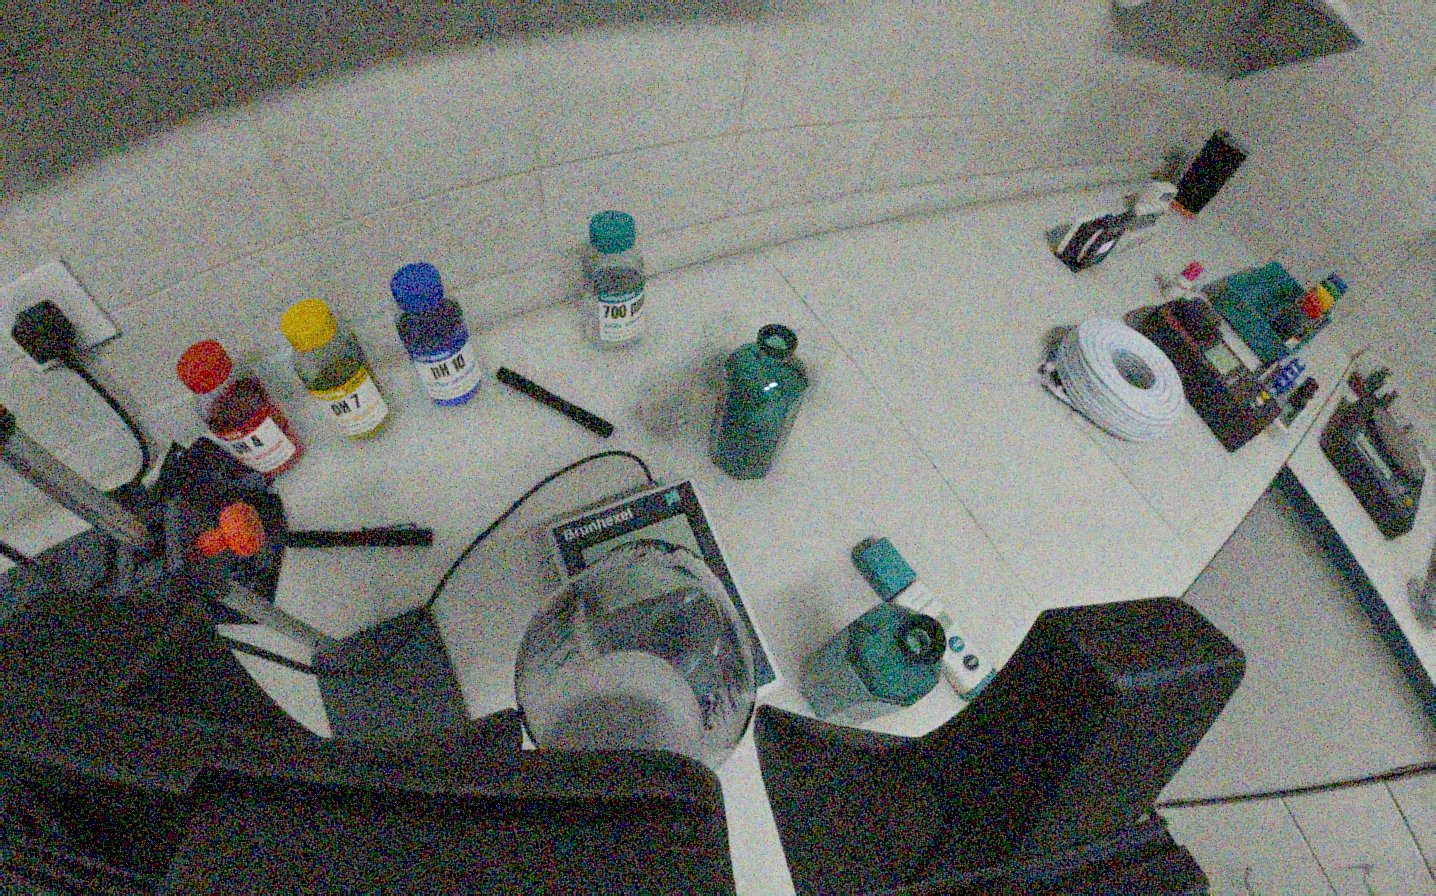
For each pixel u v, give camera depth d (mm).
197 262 337
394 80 332
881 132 636
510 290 538
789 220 670
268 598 379
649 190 545
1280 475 695
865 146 643
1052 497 565
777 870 356
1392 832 609
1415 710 570
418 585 414
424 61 334
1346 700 678
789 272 671
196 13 218
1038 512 552
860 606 470
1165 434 651
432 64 339
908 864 64
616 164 500
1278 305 933
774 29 456
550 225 517
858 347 625
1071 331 656
